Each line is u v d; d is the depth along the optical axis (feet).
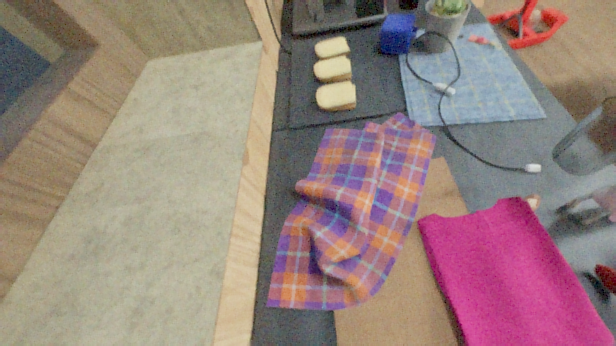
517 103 1.363
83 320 0.762
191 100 1.320
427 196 1.109
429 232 0.982
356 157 1.231
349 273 0.907
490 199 1.086
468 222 1.004
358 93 1.514
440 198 1.097
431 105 1.420
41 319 0.776
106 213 0.973
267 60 1.623
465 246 0.945
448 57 1.650
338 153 1.283
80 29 1.214
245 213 1.008
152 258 0.851
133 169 1.087
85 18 1.226
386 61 1.715
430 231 0.984
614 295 0.839
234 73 1.419
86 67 1.195
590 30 6.318
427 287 0.908
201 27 1.470
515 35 6.519
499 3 7.499
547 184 1.098
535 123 1.291
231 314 0.809
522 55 6.039
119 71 1.368
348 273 0.905
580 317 0.793
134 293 0.792
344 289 0.923
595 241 0.950
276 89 1.684
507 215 1.009
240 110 1.235
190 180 1.022
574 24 6.527
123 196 1.011
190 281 0.795
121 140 1.200
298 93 1.565
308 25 1.934
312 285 0.960
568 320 0.796
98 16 1.295
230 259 0.864
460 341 0.812
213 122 1.206
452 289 0.864
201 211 0.935
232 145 1.108
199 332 0.713
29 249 0.898
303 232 1.061
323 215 1.106
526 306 0.814
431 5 1.599
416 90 1.503
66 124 1.075
